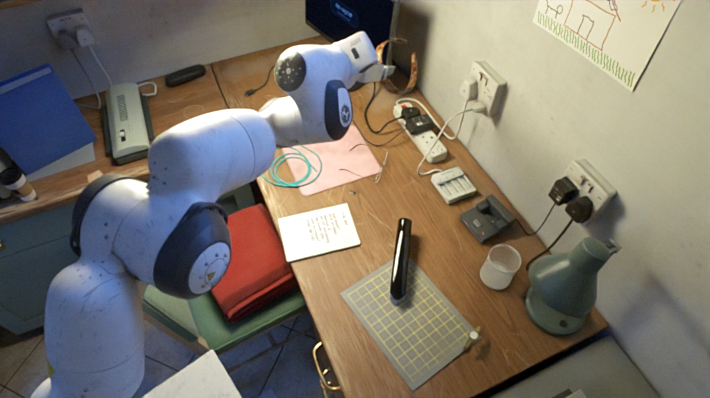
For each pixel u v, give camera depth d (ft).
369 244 4.076
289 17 5.793
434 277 3.868
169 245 1.596
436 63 4.872
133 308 1.687
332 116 2.553
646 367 3.397
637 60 2.630
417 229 4.172
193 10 5.209
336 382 4.142
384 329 3.578
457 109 4.785
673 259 2.862
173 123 5.072
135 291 1.707
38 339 5.997
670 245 2.850
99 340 1.592
